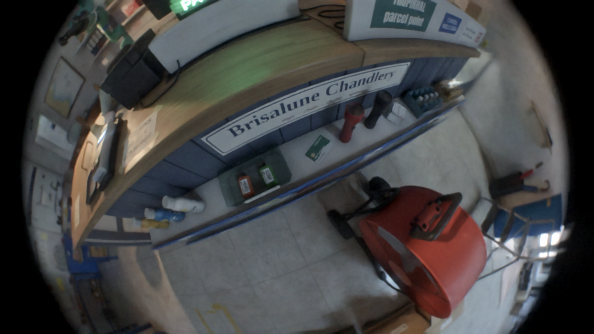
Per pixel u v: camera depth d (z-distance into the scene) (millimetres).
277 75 206
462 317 451
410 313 590
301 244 975
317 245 962
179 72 236
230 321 814
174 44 193
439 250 274
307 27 249
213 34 224
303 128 461
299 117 399
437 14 140
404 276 451
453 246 256
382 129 474
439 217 332
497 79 416
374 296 797
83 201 216
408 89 478
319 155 468
